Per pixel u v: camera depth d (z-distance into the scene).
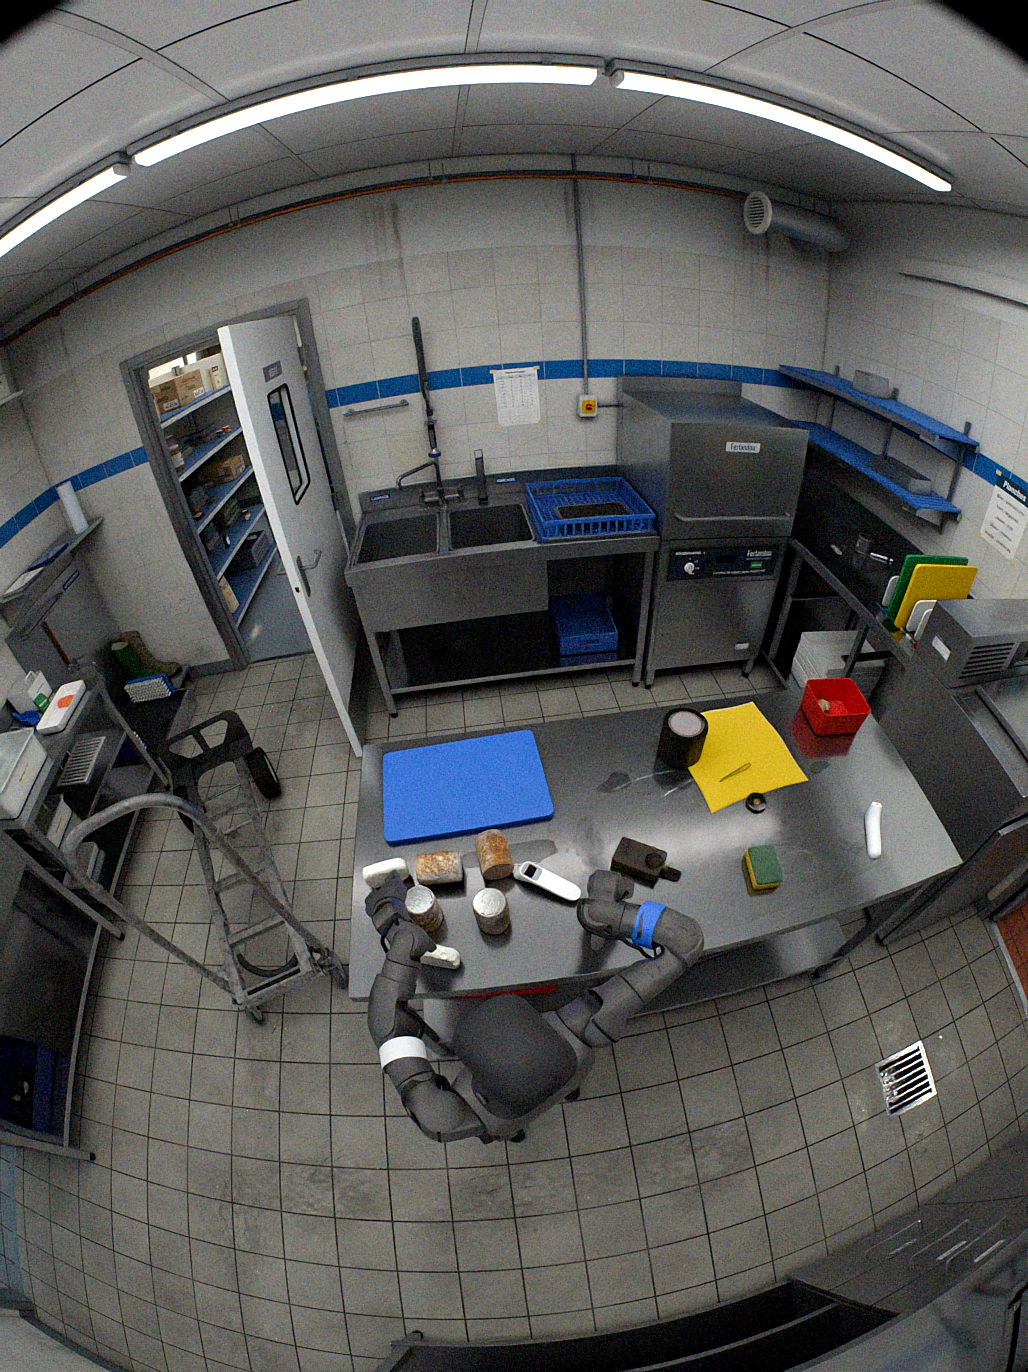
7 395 1.388
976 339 1.080
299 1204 1.178
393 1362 0.594
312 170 1.214
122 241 1.202
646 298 1.928
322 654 2.143
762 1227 1.004
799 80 0.389
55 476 2.071
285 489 1.775
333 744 2.700
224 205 1.315
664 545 2.174
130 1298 0.699
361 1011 1.723
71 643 2.372
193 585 2.766
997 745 1.087
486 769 1.323
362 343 1.996
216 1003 1.728
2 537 1.759
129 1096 1.391
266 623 3.618
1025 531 1.215
